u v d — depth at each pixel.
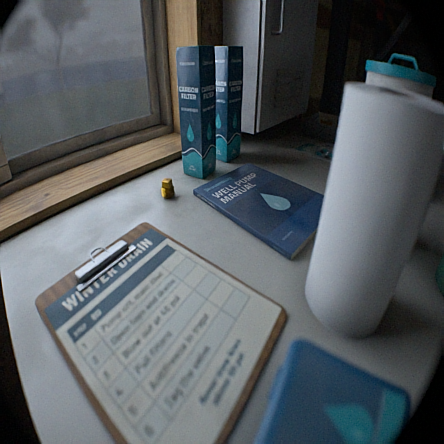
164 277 0.353
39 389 0.226
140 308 0.311
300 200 0.504
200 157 0.593
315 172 0.645
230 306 0.312
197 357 0.260
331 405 0.163
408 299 0.307
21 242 0.425
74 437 0.195
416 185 0.181
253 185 0.561
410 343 0.256
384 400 0.160
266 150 0.785
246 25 0.671
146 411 0.216
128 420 0.209
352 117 0.206
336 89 1.006
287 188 0.547
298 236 0.409
